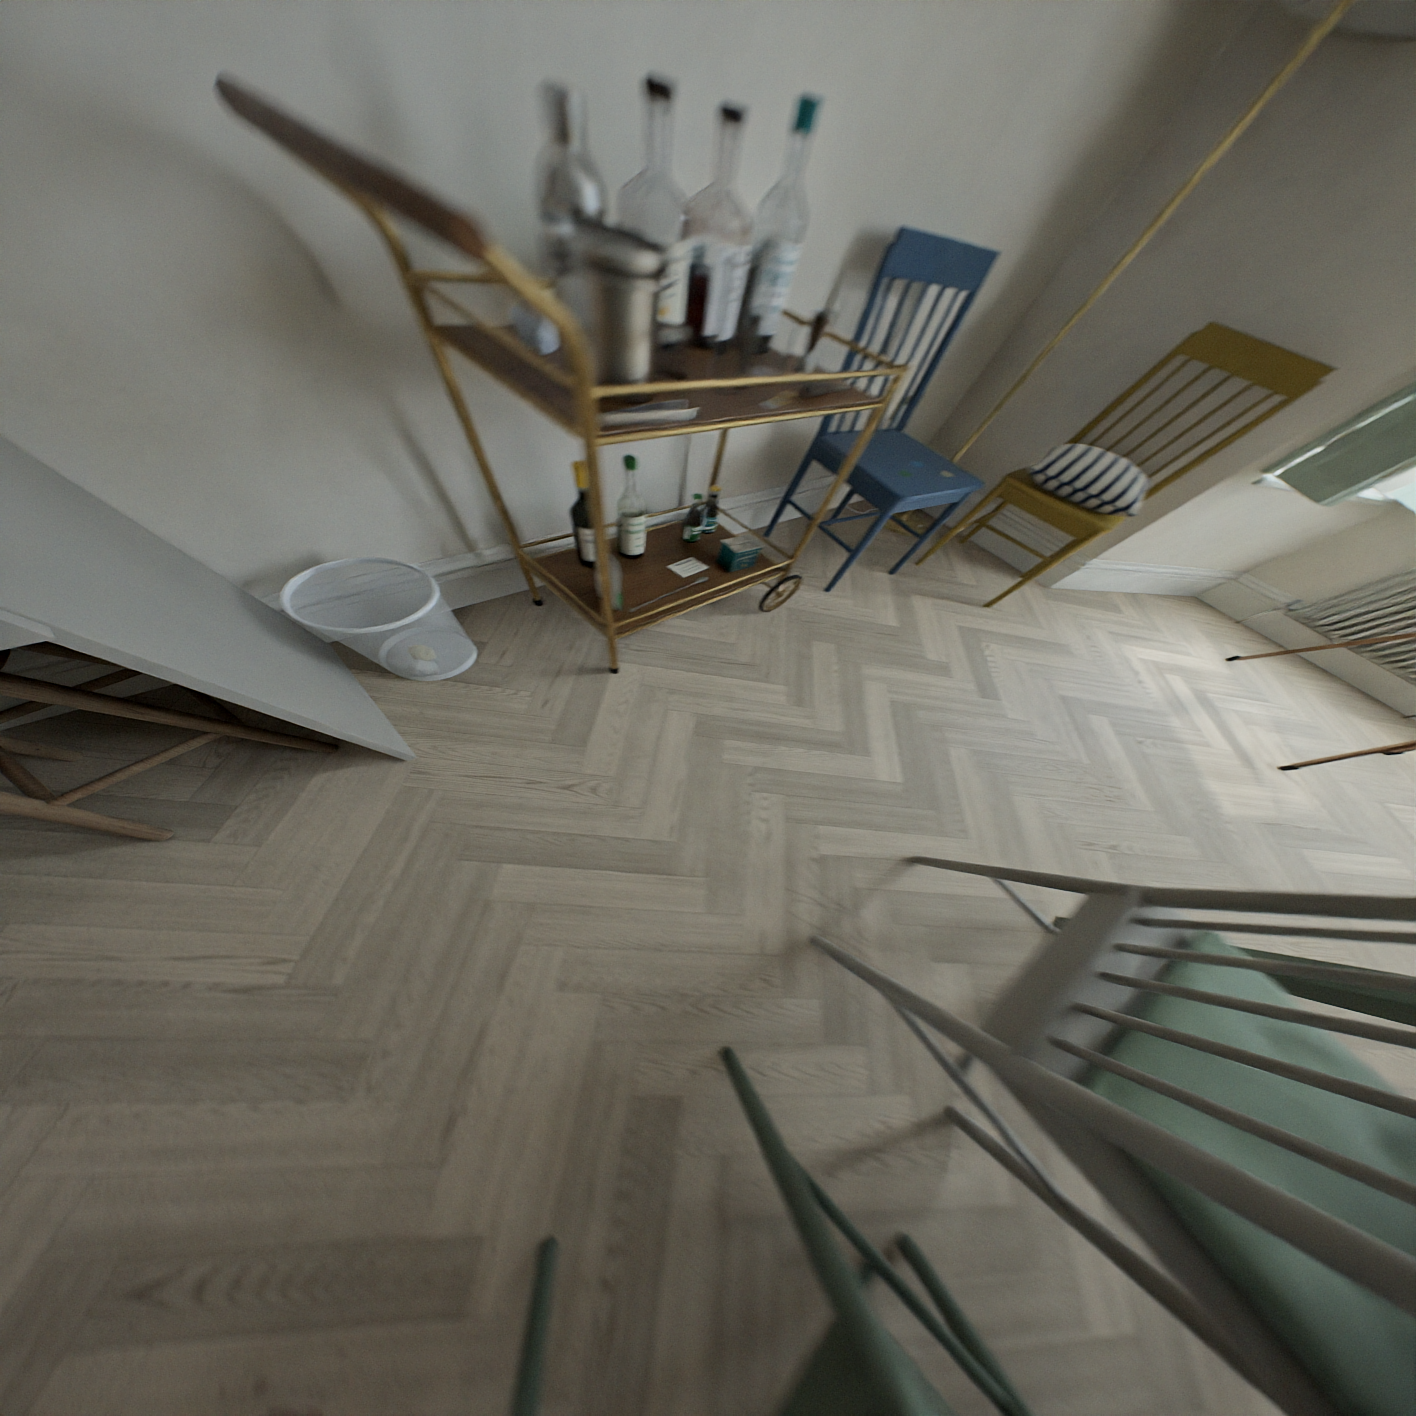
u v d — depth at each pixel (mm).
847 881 889
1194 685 1572
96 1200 494
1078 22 685
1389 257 889
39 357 439
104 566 433
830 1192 622
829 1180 629
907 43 593
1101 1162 368
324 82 392
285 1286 488
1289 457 1165
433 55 410
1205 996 369
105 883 651
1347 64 805
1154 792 1218
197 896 665
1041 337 1322
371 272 511
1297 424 1097
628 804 887
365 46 388
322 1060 593
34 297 408
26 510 395
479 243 267
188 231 422
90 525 472
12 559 333
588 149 518
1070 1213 506
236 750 793
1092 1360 581
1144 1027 375
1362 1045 915
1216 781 1298
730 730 1043
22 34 314
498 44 423
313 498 693
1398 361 952
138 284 433
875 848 944
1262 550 1671
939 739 1165
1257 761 1394
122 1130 526
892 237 843
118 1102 537
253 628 645
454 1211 542
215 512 638
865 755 1083
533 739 925
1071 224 1082
